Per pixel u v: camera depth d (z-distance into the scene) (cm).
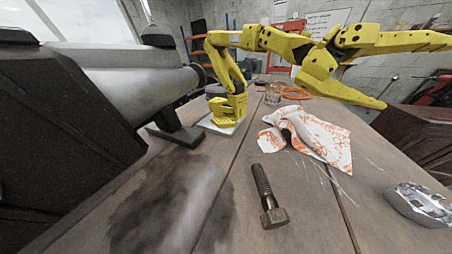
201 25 254.0
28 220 7.7
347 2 156.8
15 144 7.0
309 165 19.6
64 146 9.0
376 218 12.4
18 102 6.8
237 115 26.2
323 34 189.5
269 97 41.4
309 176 17.8
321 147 20.9
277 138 25.9
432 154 50.5
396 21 147.8
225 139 27.6
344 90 10.1
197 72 31.9
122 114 14.1
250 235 12.1
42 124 7.8
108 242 11.8
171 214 14.2
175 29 239.0
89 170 10.8
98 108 10.7
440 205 11.2
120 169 13.5
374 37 7.9
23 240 7.8
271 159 21.5
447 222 9.9
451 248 9.7
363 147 22.4
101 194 16.6
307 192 15.7
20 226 7.6
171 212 14.4
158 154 24.3
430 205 11.7
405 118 51.6
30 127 7.4
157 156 23.5
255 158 21.9
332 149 21.9
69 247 11.4
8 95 6.4
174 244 11.6
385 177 16.5
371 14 154.0
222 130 28.3
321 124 30.5
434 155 50.2
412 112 49.0
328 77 10.2
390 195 13.5
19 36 6.7
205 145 26.0
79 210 14.7
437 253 9.6
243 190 16.6
